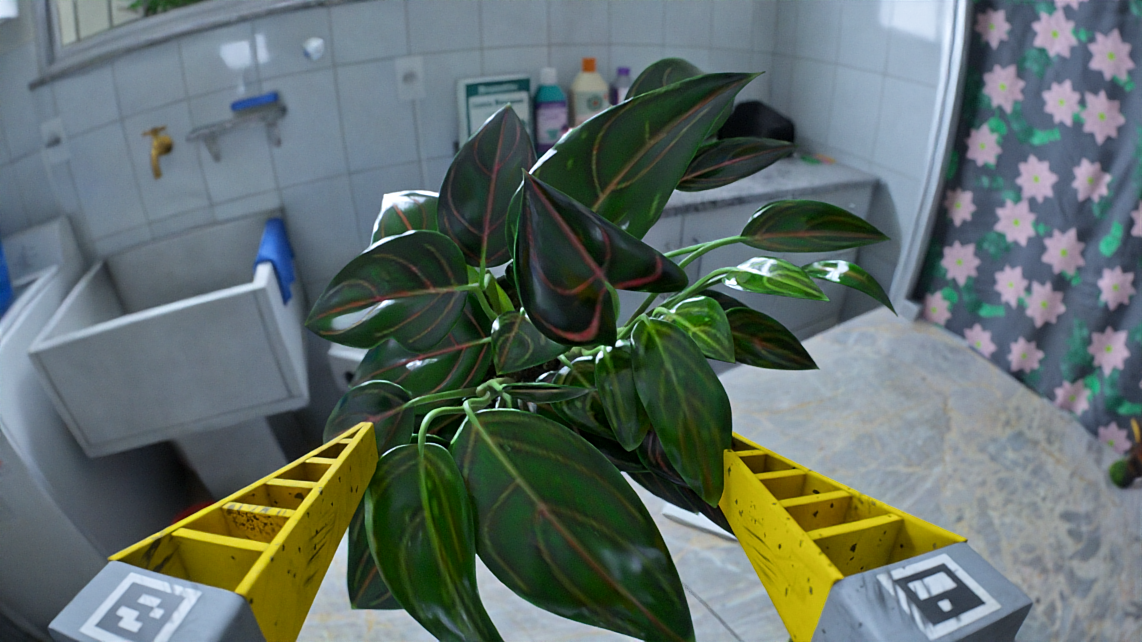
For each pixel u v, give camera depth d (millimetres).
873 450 647
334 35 1091
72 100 812
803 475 113
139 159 985
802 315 1584
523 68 1355
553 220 146
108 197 978
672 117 159
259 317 863
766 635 432
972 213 791
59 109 799
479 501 147
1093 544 411
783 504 100
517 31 1292
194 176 1085
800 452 659
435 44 1218
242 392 910
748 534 110
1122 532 405
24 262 811
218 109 1040
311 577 92
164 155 1017
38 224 884
